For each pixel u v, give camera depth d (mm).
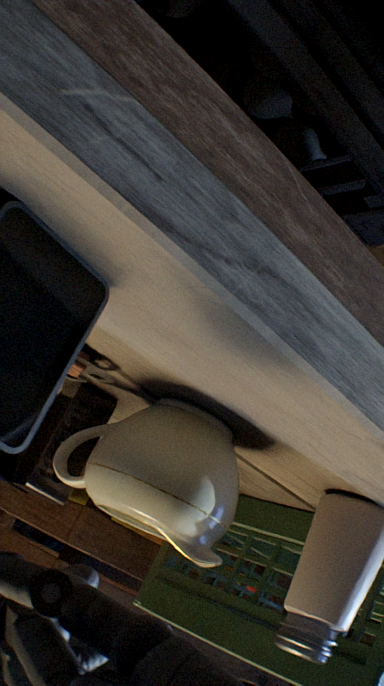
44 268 267
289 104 843
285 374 294
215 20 828
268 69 769
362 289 419
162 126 236
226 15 806
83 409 459
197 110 339
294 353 276
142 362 371
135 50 315
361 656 426
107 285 289
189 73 336
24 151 219
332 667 434
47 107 208
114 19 308
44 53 206
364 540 407
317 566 408
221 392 356
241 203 258
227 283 254
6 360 258
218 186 251
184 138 334
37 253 264
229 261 254
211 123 345
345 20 704
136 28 315
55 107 209
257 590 517
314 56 820
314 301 283
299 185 385
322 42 678
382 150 744
